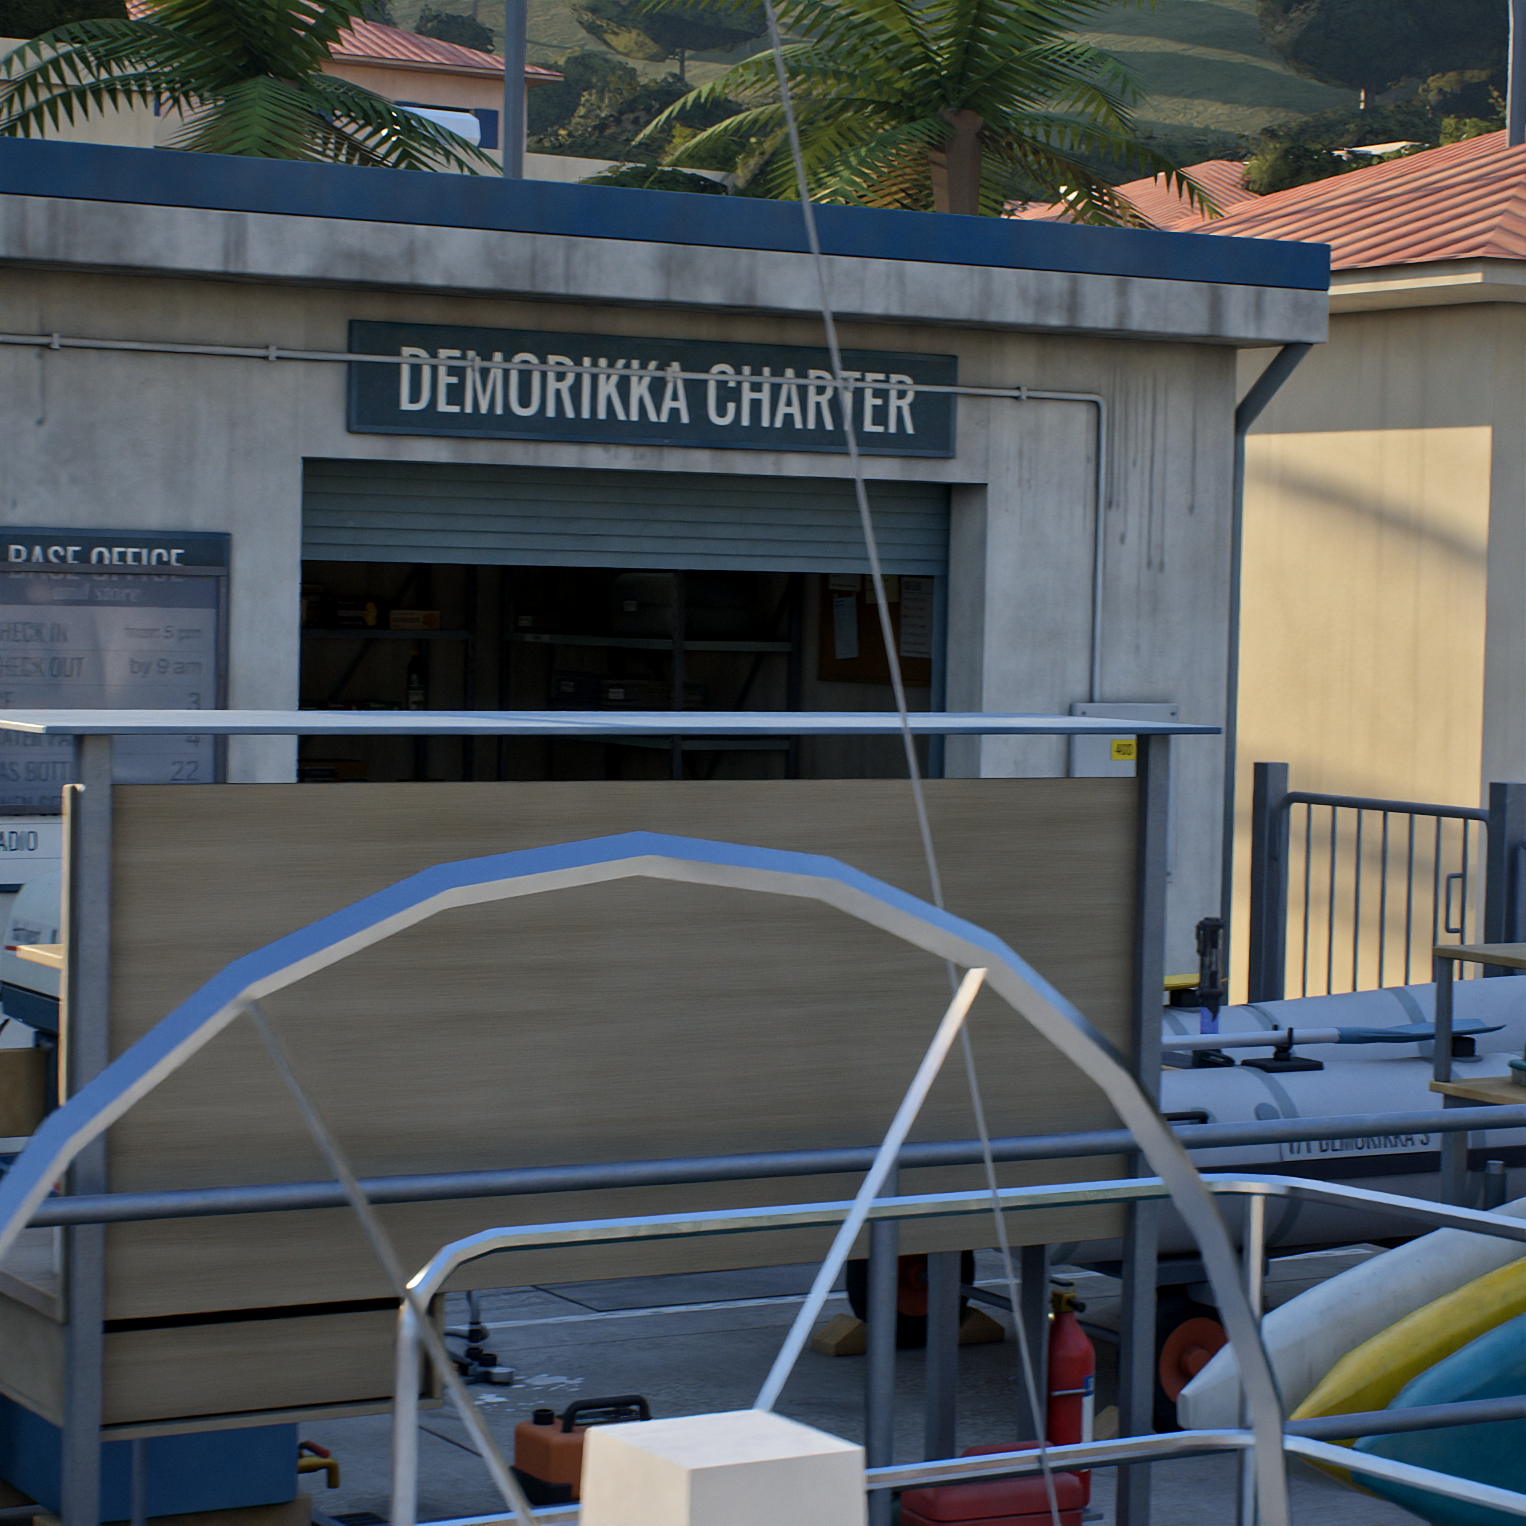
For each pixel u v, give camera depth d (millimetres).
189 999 2604
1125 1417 6031
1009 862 5878
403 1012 5376
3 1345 5497
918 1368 9031
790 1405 8593
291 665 10276
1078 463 11525
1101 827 5961
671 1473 2605
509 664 14617
